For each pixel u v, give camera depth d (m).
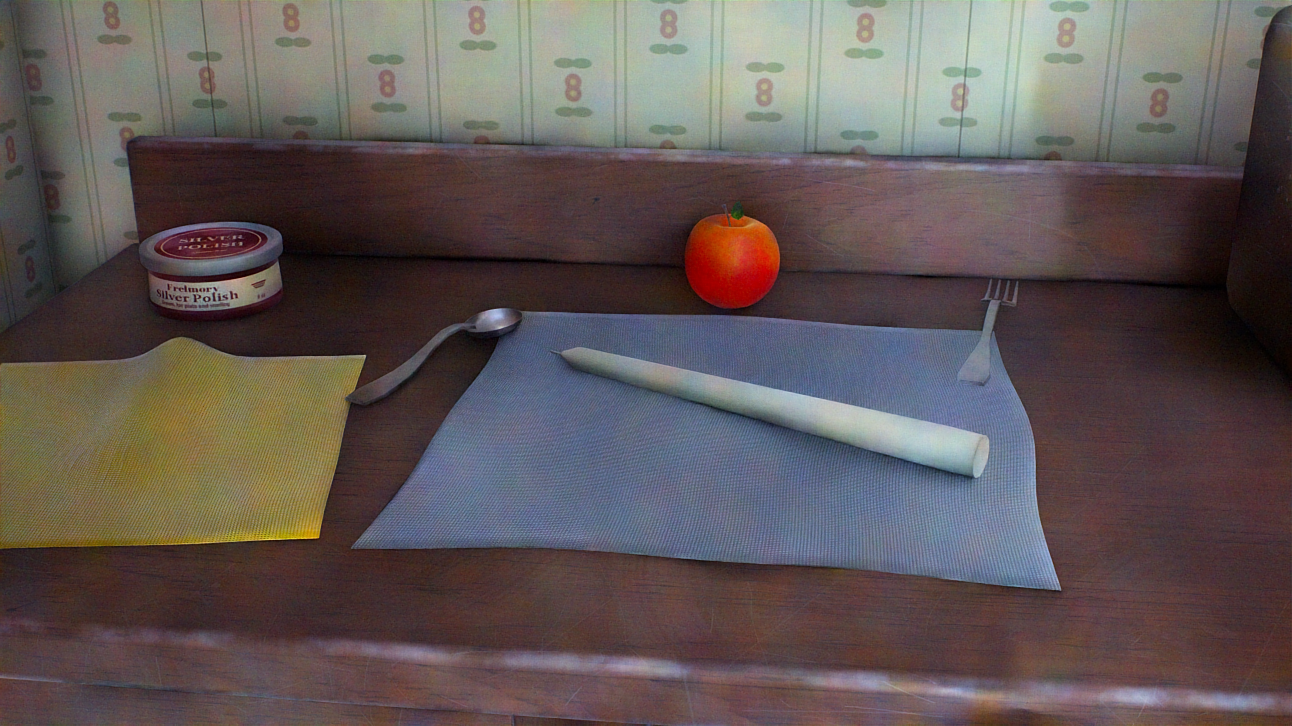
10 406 0.754
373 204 0.982
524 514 0.644
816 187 0.945
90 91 1.019
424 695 0.551
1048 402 0.765
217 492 0.661
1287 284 0.756
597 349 0.834
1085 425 0.737
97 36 1.003
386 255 0.996
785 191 0.948
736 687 0.534
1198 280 0.941
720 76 0.968
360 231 0.990
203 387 0.769
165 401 0.736
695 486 0.671
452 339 0.850
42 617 0.563
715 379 0.748
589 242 0.976
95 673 0.564
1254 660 0.537
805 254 0.963
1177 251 0.935
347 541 0.622
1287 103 0.766
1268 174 0.793
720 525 0.635
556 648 0.545
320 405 0.757
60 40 1.007
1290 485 0.674
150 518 0.638
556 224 0.973
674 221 0.964
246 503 0.647
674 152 0.954
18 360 0.817
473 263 0.986
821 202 0.948
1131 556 0.611
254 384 0.782
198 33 0.994
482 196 0.972
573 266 0.981
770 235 0.882
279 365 0.808
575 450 0.707
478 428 0.730
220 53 0.998
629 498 0.659
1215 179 0.915
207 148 0.980
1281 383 0.791
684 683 0.536
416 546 0.616
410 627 0.558
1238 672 0.530
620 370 0.776
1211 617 0.565
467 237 0.984
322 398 0.765
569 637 0.552
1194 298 0.923
